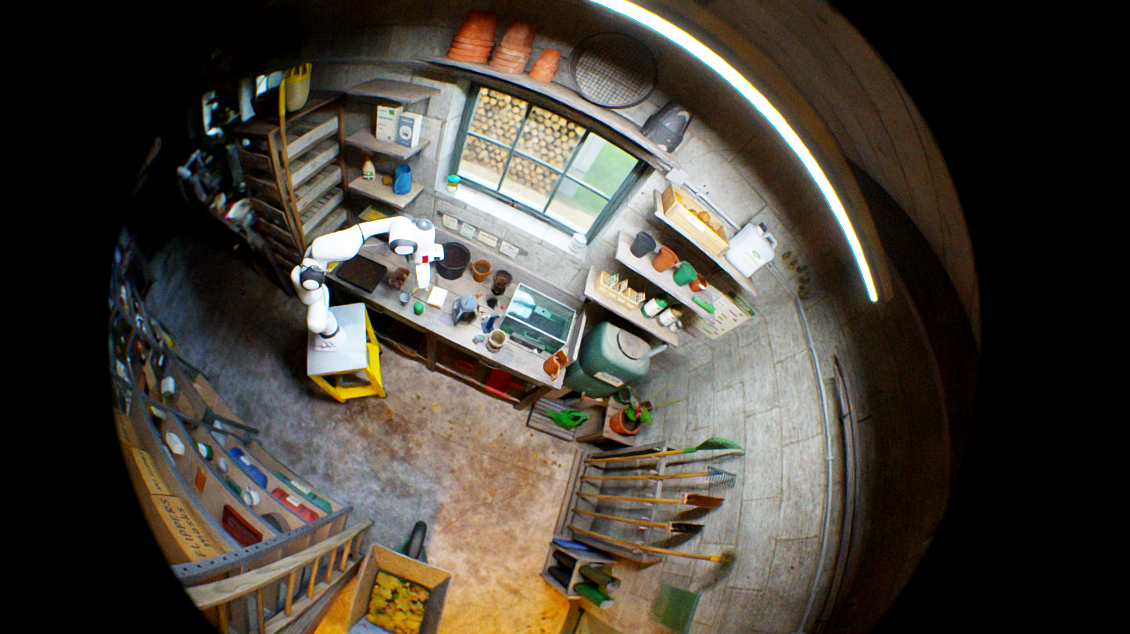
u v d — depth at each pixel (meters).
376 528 1.501
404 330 2.047
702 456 1.490
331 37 0.466
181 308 1.028
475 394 2.307
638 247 1.208
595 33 0.568
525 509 2.027
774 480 0.928
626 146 0.963
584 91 0.803
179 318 0.989
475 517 1.853
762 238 0.912
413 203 1.509
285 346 1.720
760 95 0.184
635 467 2.062
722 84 0.574
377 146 0.962
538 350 1.703
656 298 1.470
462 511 1.838
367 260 1.479
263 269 1.649
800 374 1.039
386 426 1.893
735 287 1.357
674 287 1.295
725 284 1.370
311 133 0.825
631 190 1.251
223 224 1.071
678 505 1.448
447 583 1.136
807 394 0.952
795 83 0.331
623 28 0.520
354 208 1.626
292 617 0.287
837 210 0.275
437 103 0.936
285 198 0.898
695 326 1.722
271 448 1.340
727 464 1.275
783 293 1.232
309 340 1.221
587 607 1.494
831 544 0.427
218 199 0.975
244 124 0.460
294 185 0.943
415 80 0.822
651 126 0.734
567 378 2.054
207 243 1.402
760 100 0.216
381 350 2.073
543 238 1.536
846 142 0.324
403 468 1.810
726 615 0.643
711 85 0.600
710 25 0.142
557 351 1.789
